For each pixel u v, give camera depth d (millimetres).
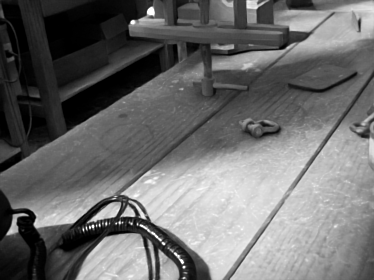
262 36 795
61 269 529
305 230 548
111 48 3540
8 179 706
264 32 798
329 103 827
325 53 1045
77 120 3141
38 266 510
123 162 718
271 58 1047
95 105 3328
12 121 2537
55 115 2802
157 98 915
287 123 778
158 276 505
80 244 563
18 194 668
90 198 643
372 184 612
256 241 547
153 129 803
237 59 1062
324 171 648
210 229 564
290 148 708
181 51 3119
